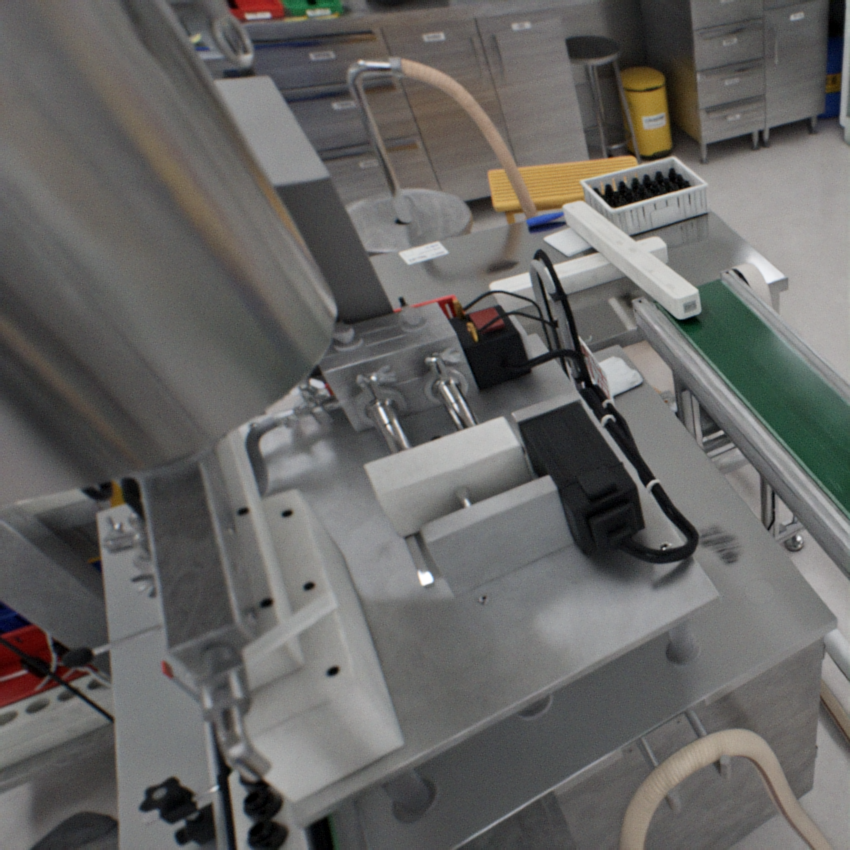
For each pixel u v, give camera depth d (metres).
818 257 3.602
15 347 0.580
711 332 1.678
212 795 1.051
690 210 2.232
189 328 0.647
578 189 2.742
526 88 3.471
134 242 0.600
